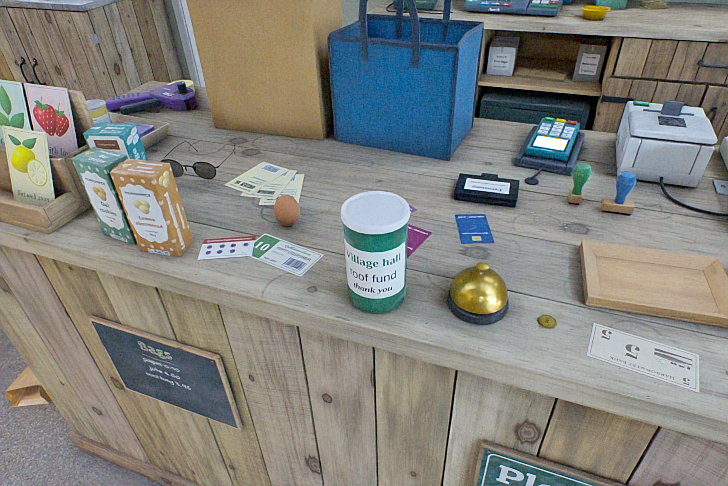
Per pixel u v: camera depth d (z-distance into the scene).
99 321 0.976
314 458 1.001
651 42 1.942
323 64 1.083
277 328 0.782
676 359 0.601
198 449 1.204
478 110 2.521
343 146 1.106
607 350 0.616
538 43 2.497
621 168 0.931
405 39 1.109
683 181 0.903
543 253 0.775
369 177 0.989
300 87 1.070
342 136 1.114
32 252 0.884
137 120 1.194
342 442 0.923
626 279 0.713
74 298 0.984
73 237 0.855
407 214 0.609
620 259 0.749
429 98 0.969
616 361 0.602
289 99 1.095
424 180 0.972
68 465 1.495
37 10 2.786
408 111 1.006
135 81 3.080
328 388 0.833
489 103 2.318
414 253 0.787
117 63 2.930
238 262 0.783
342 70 1.020
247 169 1.034
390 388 0.766
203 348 0.910
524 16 2.096
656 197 0.894
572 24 1.977
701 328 0.640
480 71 2.327
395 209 0.620
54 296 1.009
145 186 0.723
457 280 0.669
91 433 1.442
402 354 0.669
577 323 0.654
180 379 0.992
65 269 0.928
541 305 0.683
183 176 1.019
